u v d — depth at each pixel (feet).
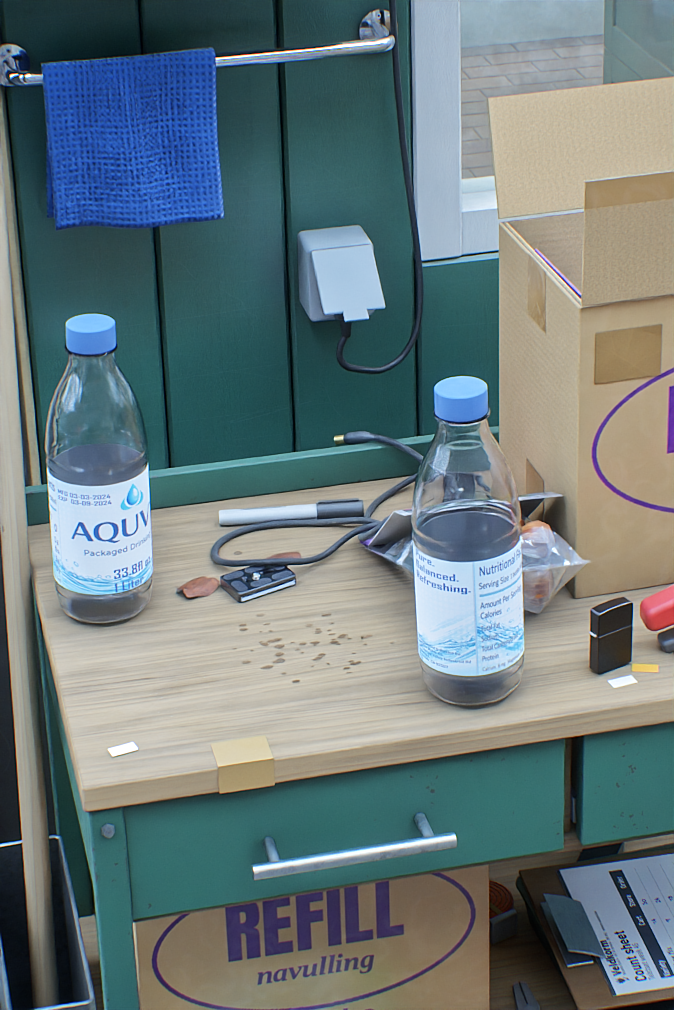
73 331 6.441
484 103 21.004
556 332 6.636
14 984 7.660
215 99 7.226
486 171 19.359
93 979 7.612
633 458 6.660
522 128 7.013
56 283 7.595
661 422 6.635
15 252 7.521
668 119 7.118
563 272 7.140
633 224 6.330
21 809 7.134
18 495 6.996
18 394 6.997
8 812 8.383
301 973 7.068
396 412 8.064
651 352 6.530
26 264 7.549
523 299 6.893
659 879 7.689
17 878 7.493
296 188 7.643
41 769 7.118
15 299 7.587
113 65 7.116
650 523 6.765
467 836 6.389
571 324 6.498
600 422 6.583
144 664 6.559
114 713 6.334
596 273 6.368
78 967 7.189
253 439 7.987
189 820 6.166
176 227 7.608
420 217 7.784
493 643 6.182
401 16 7.481
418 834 6.350
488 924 7.138
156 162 7.264
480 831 6.392
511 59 22.201
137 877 6.204
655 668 6.449
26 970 7.648
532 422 6.971
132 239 7.591
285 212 7.718
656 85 7.096
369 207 7.728
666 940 7.402
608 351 6.493
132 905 6.237
